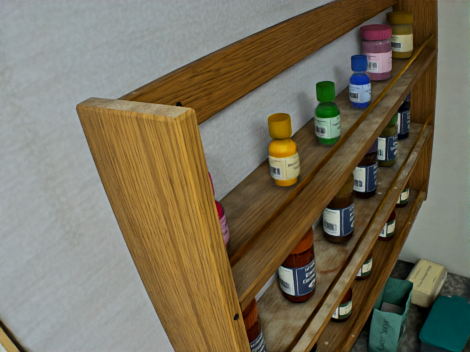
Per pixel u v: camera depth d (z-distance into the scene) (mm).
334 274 523
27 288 239
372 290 666
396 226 844
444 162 982
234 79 359
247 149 423
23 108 218
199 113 330
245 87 375
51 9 217
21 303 236
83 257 276
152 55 293
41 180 238
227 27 357
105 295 299
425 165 898
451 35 811
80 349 284
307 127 505
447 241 1092
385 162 718
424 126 773
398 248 786
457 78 854
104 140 242
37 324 248
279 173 384
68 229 261
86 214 272
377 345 932
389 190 609
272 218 306
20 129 219
